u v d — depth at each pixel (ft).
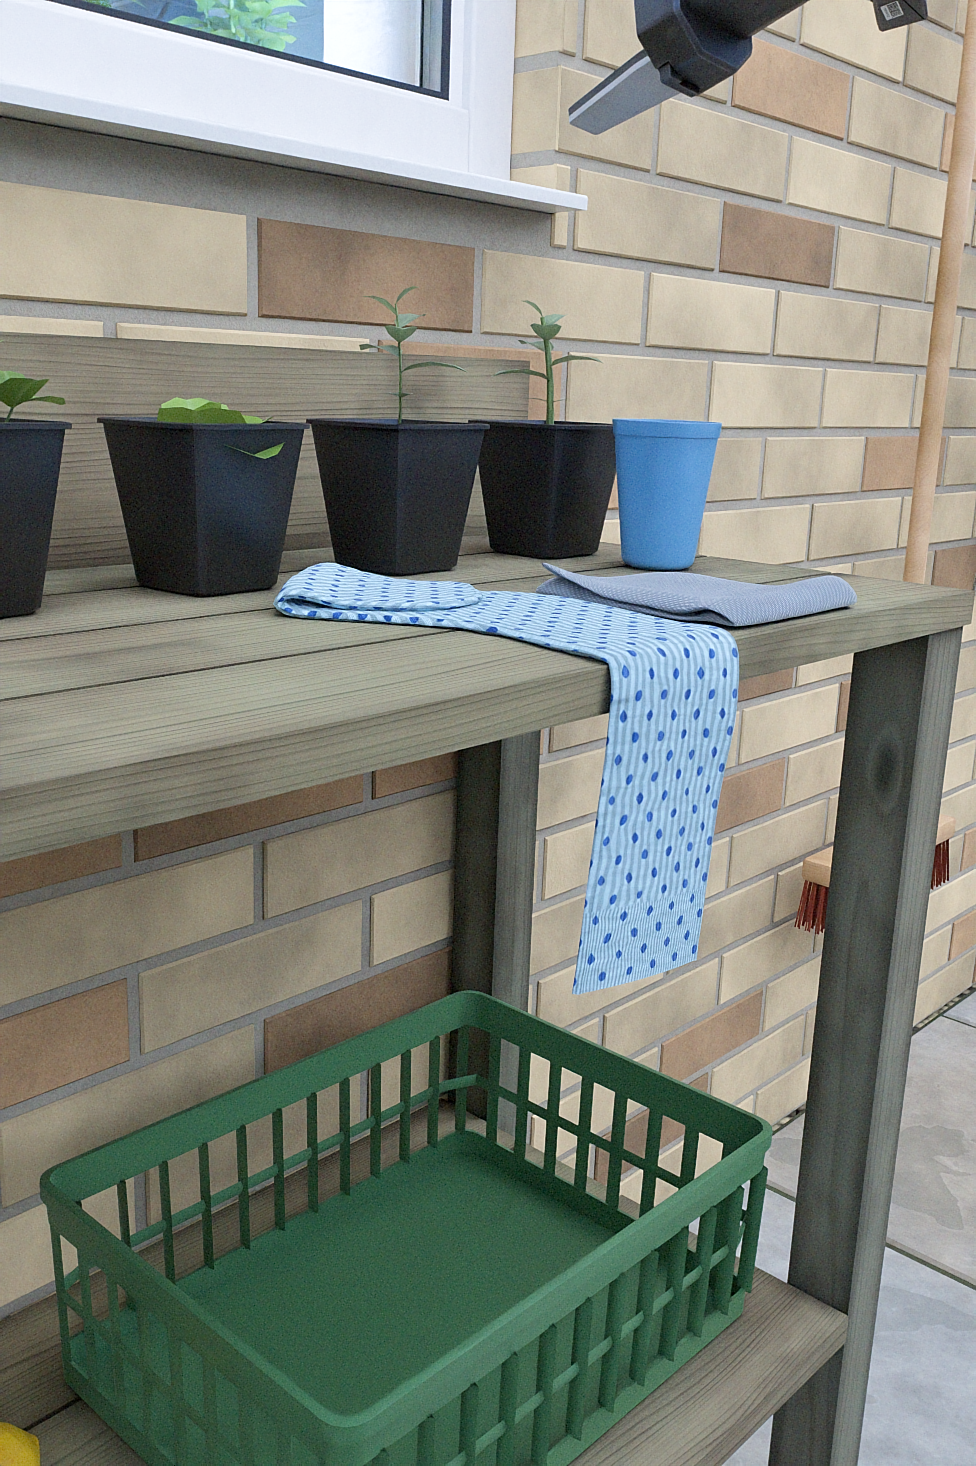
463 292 3.463
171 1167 3.320
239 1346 2.269
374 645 2.031
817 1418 3.261
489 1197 3.517
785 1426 3.334
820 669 5.264
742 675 2.217
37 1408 2.768
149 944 3.133
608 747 1.949
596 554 3.241
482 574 2.832
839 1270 3.147
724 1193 2.896
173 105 2.934
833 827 5.619
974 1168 5.513
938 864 5.723
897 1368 4.360
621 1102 3.313
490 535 3.201
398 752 1.656
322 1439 2.145
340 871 3.545
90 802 1.346
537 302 3.674
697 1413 2.815
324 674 1.819
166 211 2.795
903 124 4.907
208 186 2.867
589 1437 2.694
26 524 2.119
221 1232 3.357
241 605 2.346
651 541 2.946
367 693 1.717
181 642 2.004
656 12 1.910
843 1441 3.295
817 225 4.624
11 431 2.047
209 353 2.848
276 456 2.432
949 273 4.855
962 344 5.615
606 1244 2.573
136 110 2.576
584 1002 4.511
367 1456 2.156
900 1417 4.150
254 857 3.333
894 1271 4.844
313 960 3.541
